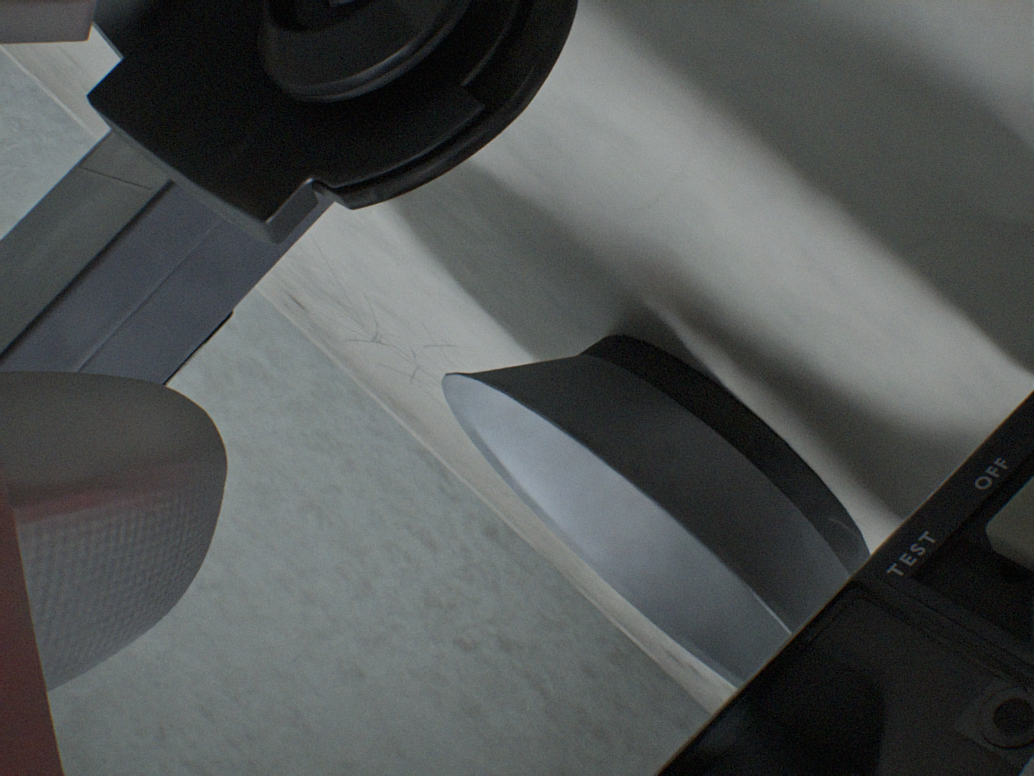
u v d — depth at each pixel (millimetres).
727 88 314
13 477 166
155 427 180
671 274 400
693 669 705
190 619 741
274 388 756
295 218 305
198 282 467
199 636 740
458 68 302
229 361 754
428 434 717
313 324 711
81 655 176
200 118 319
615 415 423
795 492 429
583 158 385
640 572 501
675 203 369
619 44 331
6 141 749
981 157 274
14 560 60
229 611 743
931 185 291
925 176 290
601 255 423
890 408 372
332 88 301
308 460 755
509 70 298
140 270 461
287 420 755
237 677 741
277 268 679
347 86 300
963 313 317
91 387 181
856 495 425
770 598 411
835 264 338
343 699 747
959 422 353
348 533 754
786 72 296
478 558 762
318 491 754
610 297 441
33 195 749
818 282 349
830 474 427
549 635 763
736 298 385
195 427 185
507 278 487
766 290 370
